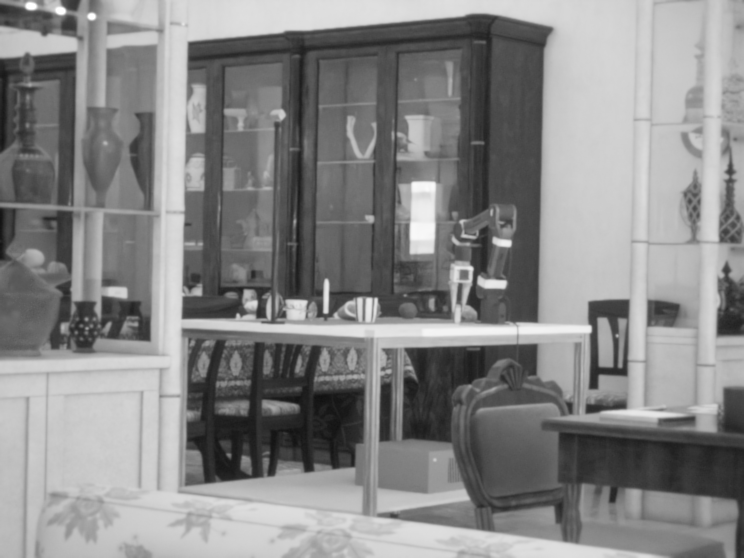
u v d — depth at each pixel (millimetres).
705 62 7206
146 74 10121
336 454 8289
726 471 3133
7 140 10884
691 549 3717
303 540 2085
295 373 7358
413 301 8126
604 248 8774
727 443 3102
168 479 4806
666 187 8423
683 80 8371
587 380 8828
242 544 2135
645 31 7384
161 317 4795
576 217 8878
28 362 4415
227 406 7027
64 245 10546
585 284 8841
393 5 9625
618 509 7710
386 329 5776
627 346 8431
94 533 2292
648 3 7385
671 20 8415
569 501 3342
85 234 5004
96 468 4633
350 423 7671
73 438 4569
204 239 9819
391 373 7277
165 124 4792
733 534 7028
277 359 7006
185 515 2217
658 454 3219
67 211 10533
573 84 8897
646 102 7387
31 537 4454
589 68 8839
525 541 1951
